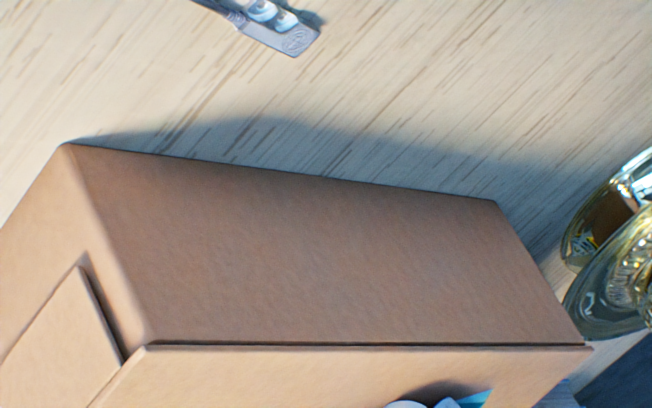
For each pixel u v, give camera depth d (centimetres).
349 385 43.5
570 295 59.4
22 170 40.0
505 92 48.9
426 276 47.7
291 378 41.1
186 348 36.8
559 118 52.3
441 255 49.4
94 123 39.8
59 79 37.5
